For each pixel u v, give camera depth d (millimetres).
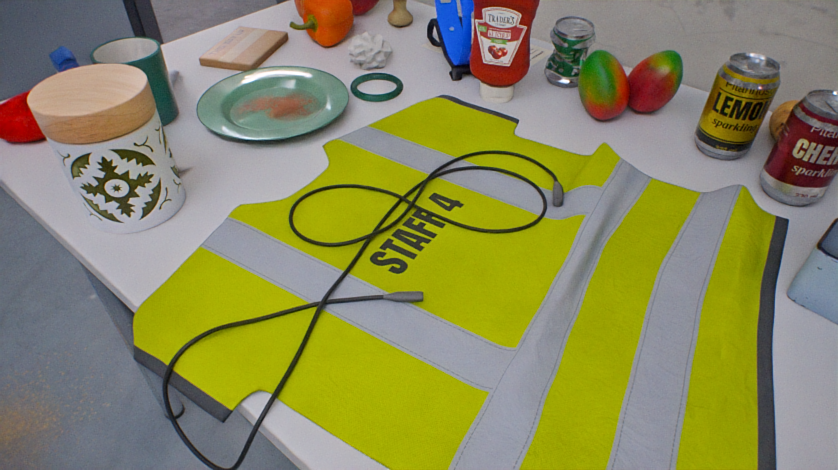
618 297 519
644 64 732
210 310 503
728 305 496
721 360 456
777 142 611
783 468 402
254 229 584
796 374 461
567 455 402
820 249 484
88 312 1440
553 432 413
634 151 704
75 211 608
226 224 591
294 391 441
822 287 493
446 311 505
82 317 1428
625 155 697
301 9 988
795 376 460
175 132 728
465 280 533
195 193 633
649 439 415
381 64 858
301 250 562
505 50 739
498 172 664
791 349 480
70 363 1324
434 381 449
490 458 397
